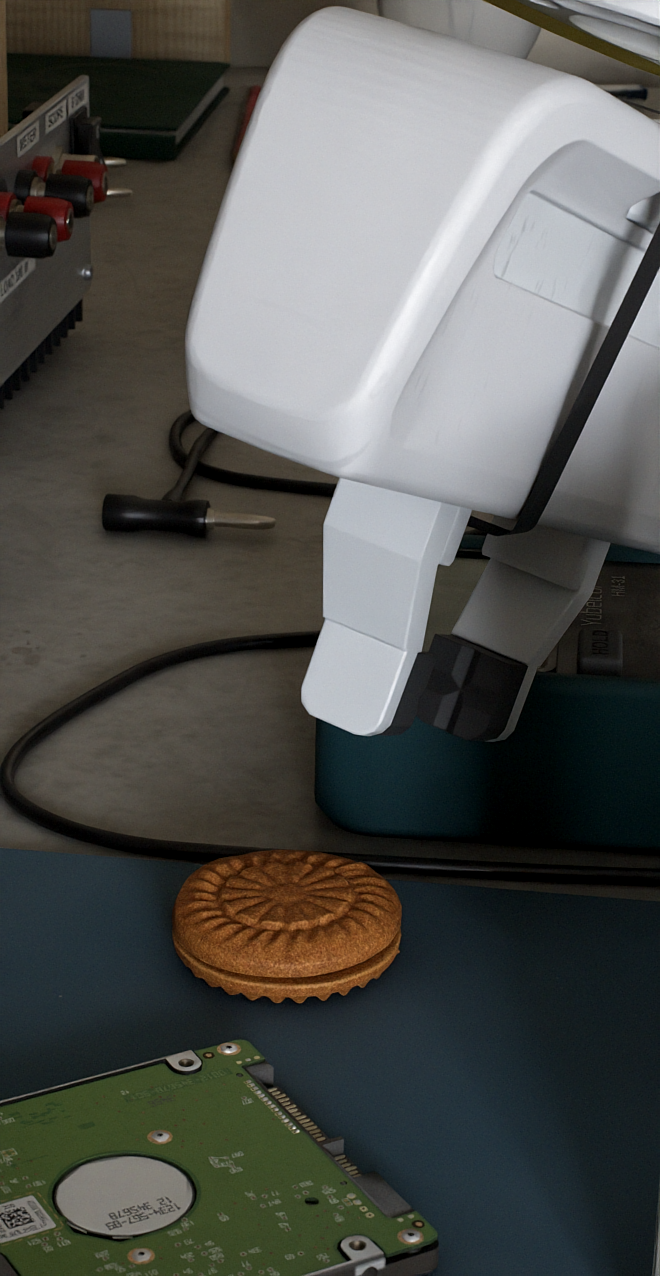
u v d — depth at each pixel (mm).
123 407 863
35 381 886
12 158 819
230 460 818
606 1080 501
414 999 526
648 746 576
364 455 440
